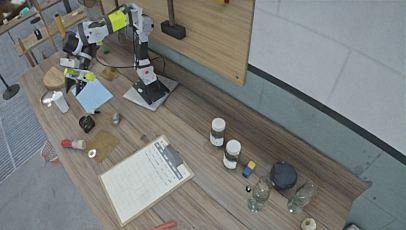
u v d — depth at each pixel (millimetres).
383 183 604
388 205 626
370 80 488
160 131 949
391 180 575
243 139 906
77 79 740
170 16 796
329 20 488
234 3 640
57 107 1075
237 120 961
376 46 434
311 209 706
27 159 1910
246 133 924
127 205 743
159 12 924
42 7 3358
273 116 831
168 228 697
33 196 1669
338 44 505
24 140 2079
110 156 879
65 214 1581
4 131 2155
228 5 660
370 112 531
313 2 492
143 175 816
